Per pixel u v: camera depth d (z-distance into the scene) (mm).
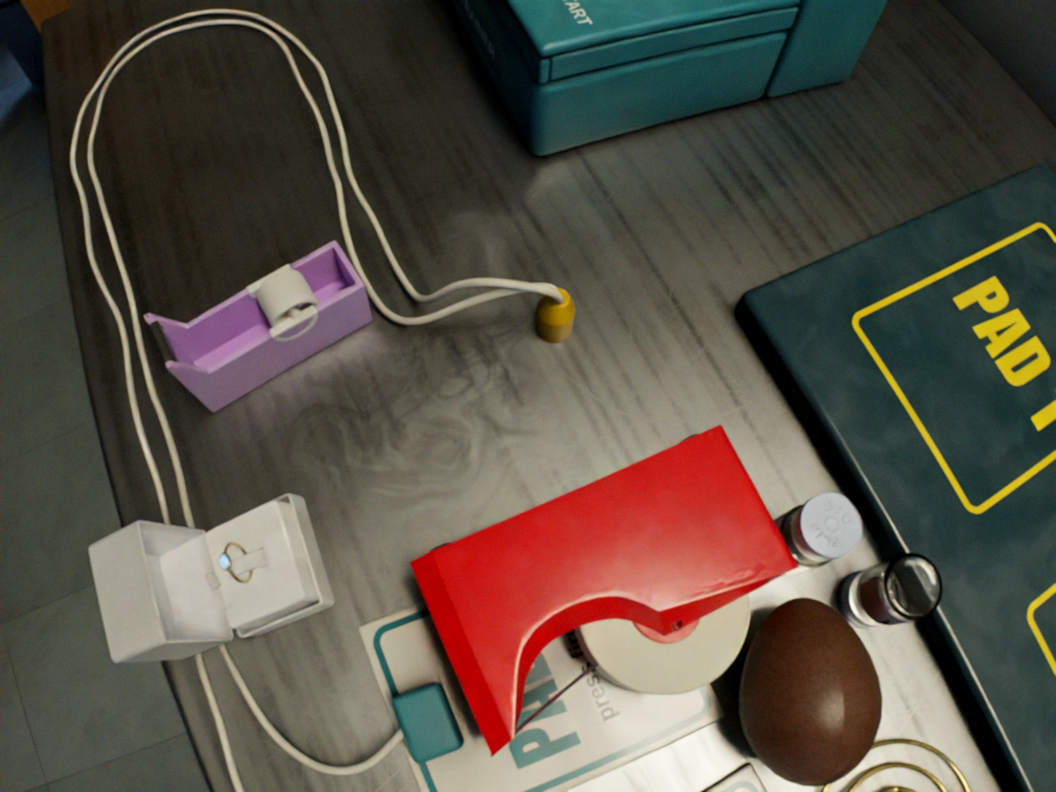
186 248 390
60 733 1069
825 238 400
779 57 408
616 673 273
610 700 303
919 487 325
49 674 1107
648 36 351
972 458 330
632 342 372
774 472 347
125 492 336
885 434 334
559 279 385
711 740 300
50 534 1203
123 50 450
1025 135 442
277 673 307
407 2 468
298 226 396
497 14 382
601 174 413
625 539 282
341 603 320
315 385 360
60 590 1166
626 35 344
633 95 389
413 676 305
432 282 383
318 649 312
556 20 342
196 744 293
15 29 1373
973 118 445
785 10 365
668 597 274
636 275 387
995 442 334
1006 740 279
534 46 340
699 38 364
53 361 1335
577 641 312
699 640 278
